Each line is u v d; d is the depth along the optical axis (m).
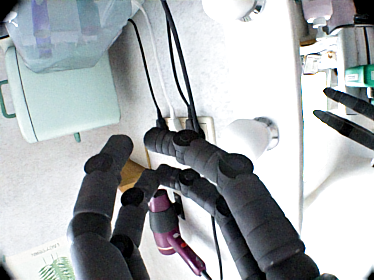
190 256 0.474
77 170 0.903
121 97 0.805
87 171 0.098
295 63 0.174
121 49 0.669
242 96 0.234
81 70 0.515
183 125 0.446
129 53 0.619
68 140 0.868
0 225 0.722
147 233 1.080
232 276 0.465
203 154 0.102
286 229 0.069
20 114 0.444
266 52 0.193
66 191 0.883
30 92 0.451
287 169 0.209
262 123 0.213
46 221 0.840
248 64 0.214
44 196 0.829
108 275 0.061
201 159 0.102
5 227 0.736
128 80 0.687
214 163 0.097
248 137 0.182
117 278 0.062
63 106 0.500
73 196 0.903
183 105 0.443
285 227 0.070
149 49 0.504
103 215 0.083
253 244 0.071
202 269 0.449
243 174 0.089
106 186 0.093
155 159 0.674
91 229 0.075
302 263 0.060
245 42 0.209
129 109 0.760
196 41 0.352
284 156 0.208
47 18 0.241
